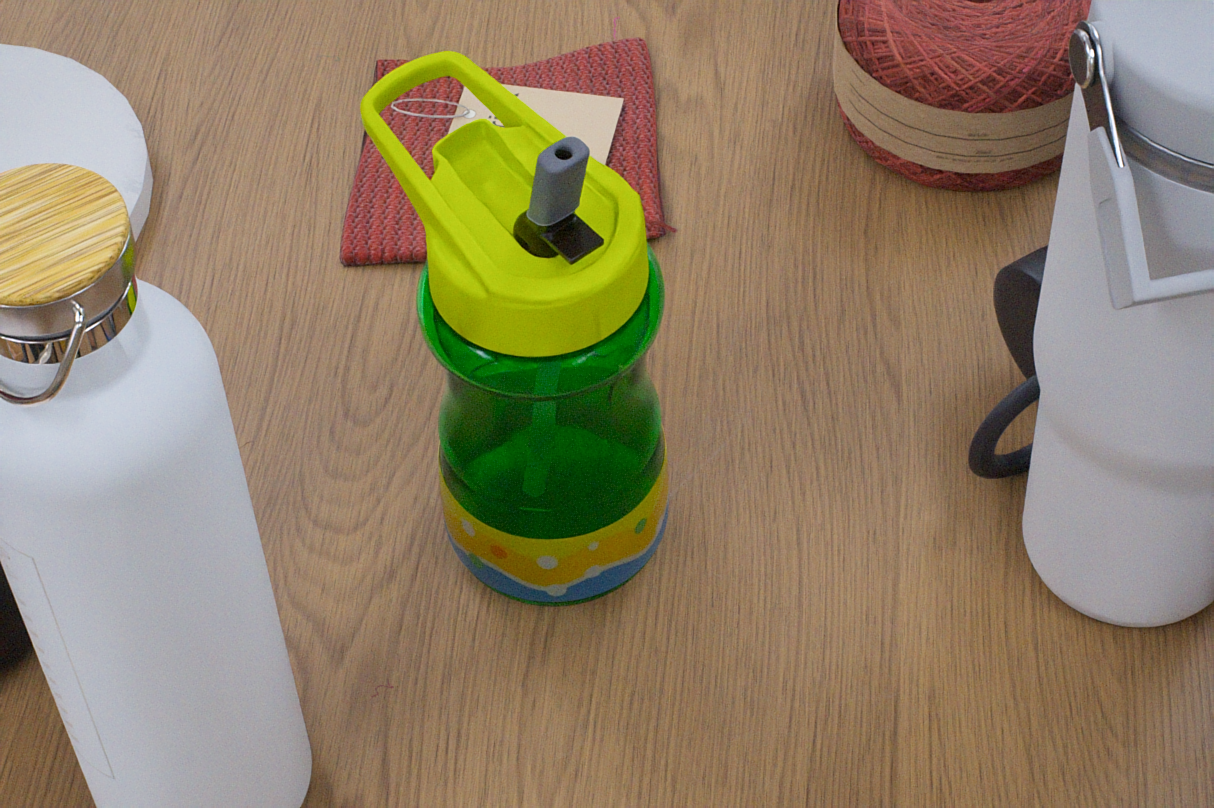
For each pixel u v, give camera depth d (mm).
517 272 694
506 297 686
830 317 887
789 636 793
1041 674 780
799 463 842
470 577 814
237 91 982
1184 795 748
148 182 939
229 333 893
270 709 704
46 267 556
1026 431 848
